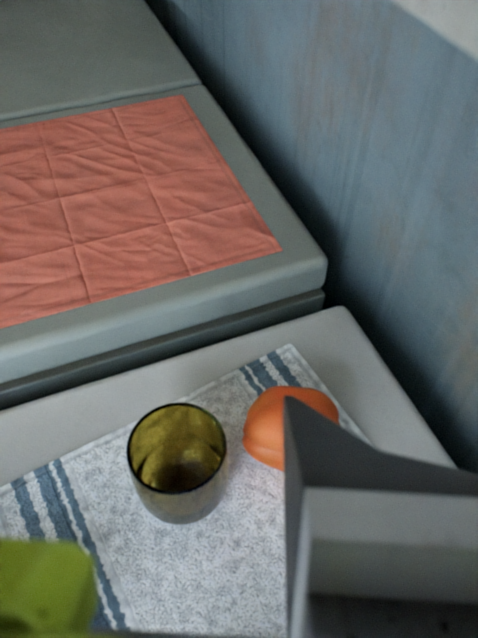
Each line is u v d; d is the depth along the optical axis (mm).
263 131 889
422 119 513
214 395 546
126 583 435
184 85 900
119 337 595
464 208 494
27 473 497
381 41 538
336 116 659
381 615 77
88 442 517
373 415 538
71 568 59
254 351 586
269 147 884
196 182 724
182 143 782
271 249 644
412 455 511
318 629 75
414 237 579
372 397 551
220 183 723
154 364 576
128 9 1076
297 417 128
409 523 81
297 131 771
